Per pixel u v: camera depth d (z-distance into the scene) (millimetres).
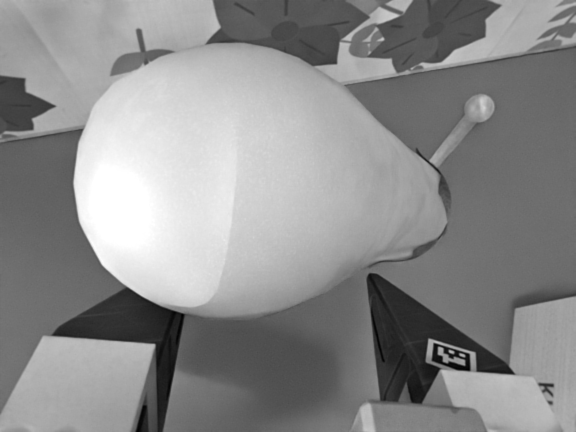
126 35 233
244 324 267
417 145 311
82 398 81
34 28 216
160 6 220
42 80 250
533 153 313
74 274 272
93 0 208
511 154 312
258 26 248
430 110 321
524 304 279
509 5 280
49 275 271
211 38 249
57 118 286
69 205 286
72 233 280
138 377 86
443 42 302
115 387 84
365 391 258
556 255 290
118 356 90
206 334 264
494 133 317
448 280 282
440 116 319
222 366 259
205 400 253
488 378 100
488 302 278
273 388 257
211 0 223
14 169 292
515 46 326
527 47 331
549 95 329
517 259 288
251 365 260
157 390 104
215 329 265
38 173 292
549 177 308
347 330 269
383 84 326
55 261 274
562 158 313
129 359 89
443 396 98
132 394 83
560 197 303
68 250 276
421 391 108
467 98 325
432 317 137
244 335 265
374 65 309
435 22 279
